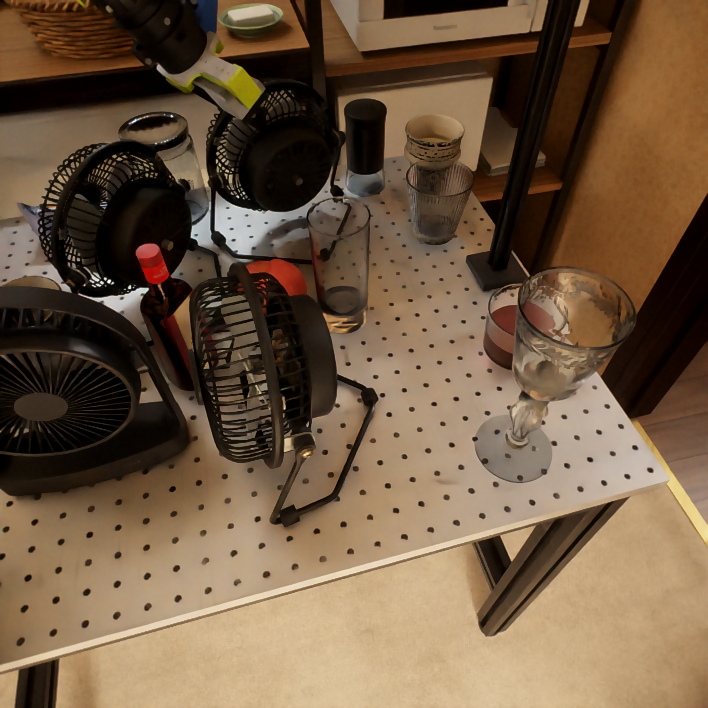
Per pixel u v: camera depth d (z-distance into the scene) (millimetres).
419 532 479
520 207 605
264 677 1027
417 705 995
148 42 499
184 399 574
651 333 1137
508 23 977
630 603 1100
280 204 675
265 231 752
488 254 697
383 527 483
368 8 904
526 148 545
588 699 997
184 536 480
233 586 453
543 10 974
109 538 480
